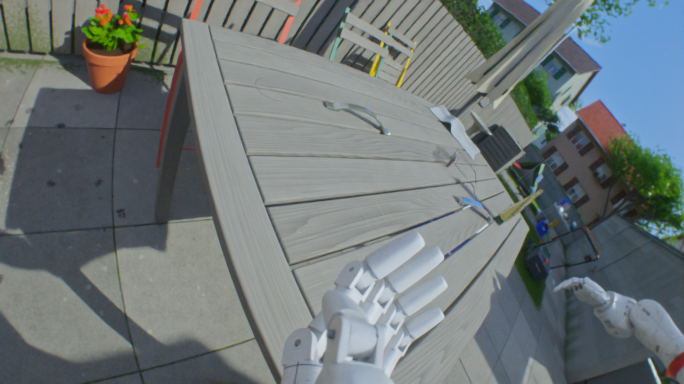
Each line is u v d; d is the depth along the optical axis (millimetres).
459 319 367
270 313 220
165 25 1077
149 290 710
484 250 572
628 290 2467
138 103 1076
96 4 784
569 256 5915
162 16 1039
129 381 508
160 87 1220
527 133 6547
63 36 781
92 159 794
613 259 3650
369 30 1223
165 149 607
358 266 129
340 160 428
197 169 1103
